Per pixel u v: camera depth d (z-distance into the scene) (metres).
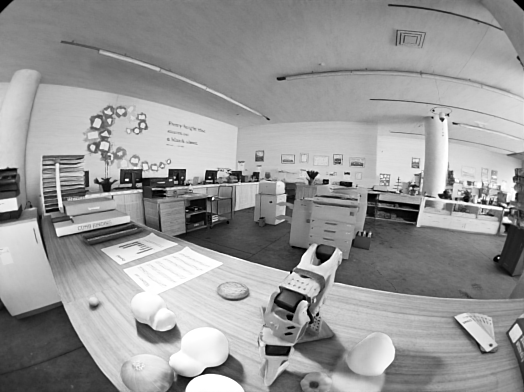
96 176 4.511
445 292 1.409
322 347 0.298
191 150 7.717
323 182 8.043
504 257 1.483
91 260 0.549
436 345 0.224
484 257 2.009
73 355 0.535
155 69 3.145
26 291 0.653
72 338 0.674
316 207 2.577
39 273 0.803
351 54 2.684
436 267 2.022
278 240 3.288
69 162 1.162
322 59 3.074
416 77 2.827
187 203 3.740
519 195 1.321
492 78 1.424
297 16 1.797
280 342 0.220
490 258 1.914
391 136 8.769
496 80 1.388
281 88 4.853
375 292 0.489
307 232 2.752
